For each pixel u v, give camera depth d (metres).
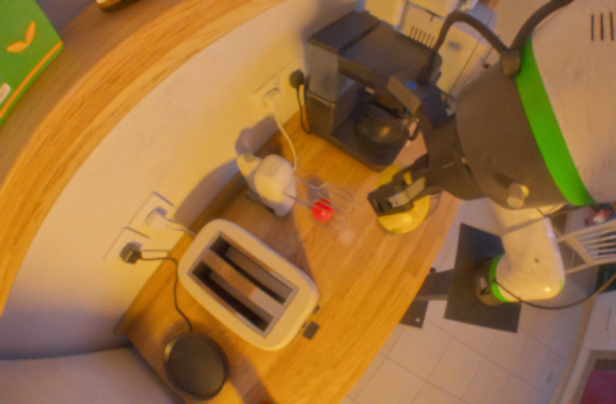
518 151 0.095
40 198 0.084
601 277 1.326
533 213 0.420
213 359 0.486
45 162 0.079
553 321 1.286
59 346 0.292
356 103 0.685
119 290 0.435
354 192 0.664
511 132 0.095
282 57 0.495
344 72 0.455
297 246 0.608
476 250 0.643
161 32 0.102
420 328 1.321
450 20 0.112
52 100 0.074
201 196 0.555
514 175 0.105
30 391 0.141
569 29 0.050
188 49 0.126
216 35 0.136
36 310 0.225
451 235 1.549
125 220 0.373
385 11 0.489
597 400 0.568
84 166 0.249
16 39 0.055
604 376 0.637
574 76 0.054
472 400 1.128
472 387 1.165
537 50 0.070
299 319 0.376
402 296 0.566
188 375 0.465
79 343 0.353
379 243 0.615
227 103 0.449
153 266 0.519
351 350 0.519
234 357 0.504
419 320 1.339
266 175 0.463
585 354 0.961
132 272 0.455
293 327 0.370
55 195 0.093
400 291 0.571
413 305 1.373
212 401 0.457
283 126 0.685
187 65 0.315
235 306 0.395
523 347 1.239
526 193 0.105
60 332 0.290
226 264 0.402
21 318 0.192
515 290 0.453
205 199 0.577
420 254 0.605
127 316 0.480
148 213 0.410
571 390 0.873
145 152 0.343
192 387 0.454
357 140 0.672
